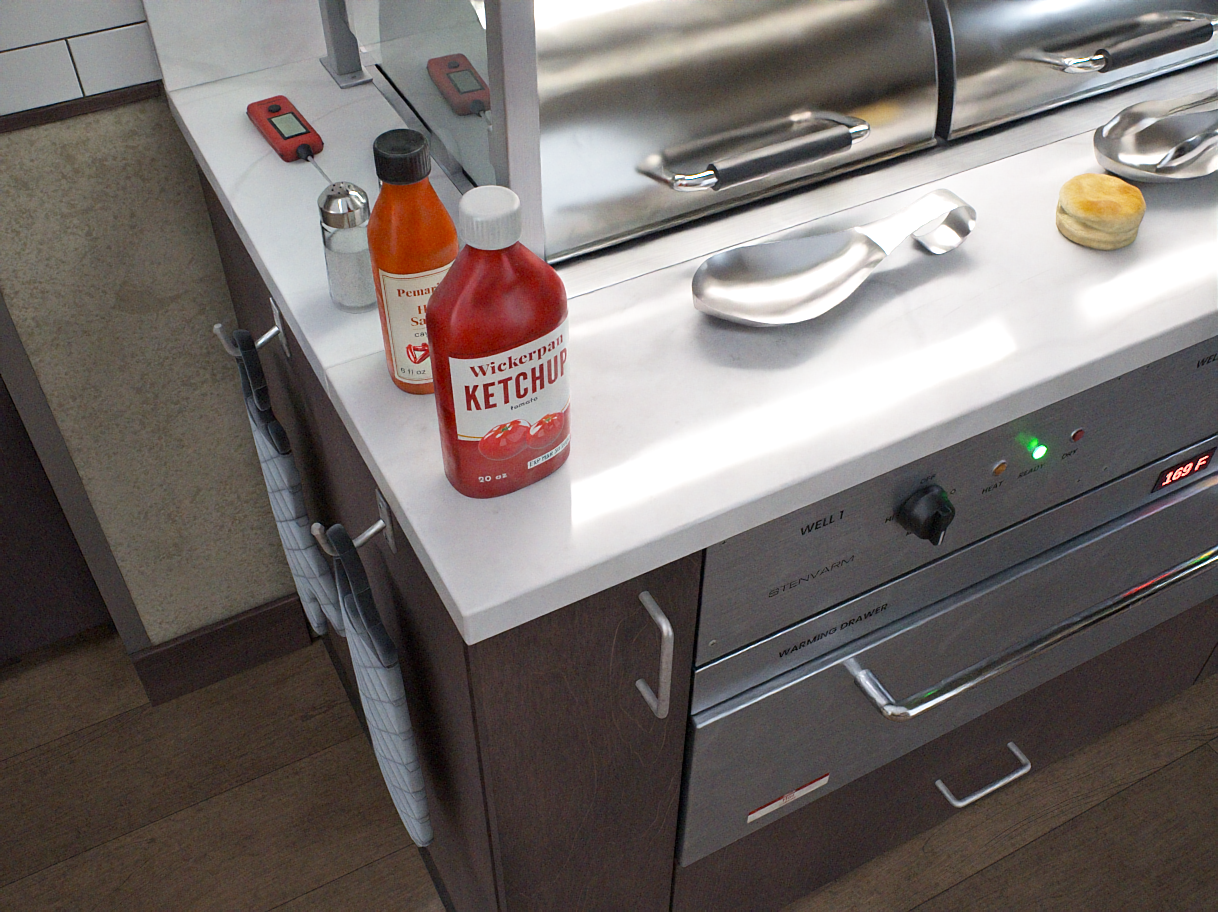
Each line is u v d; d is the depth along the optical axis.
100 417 1.357
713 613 0.898
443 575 0.744
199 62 1.135
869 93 1.017
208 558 1.570
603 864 1.082
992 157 1.068
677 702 0.956
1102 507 1.105
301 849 1.541
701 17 0.952
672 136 0.951
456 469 0.769
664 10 0.944
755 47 0.967
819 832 1.286
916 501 0.922
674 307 0.924
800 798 1.177
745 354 0.887
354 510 1.044
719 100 0.960
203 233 1.273
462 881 1.243
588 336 0.900
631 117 0.933
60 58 1.097
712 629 0.912
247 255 1.104
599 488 0.794
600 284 0.940
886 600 1.018
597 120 0.922
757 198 1.010
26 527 1.491
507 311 0.690
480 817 0.993
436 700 0.993
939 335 0.904
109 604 1.537
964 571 1.054
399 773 1.034
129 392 1.354
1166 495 1.160
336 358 0.881
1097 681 1.402
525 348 0.710
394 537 0.907
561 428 0.778
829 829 1.295
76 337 1.280
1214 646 1.530
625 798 1.019
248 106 1.091
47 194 1.169
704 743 1.004
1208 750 1.649
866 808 1.307
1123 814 1.583
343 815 1.574
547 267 0.708
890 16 1.010
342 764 1.625
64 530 1.521
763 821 1.170
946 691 1.047
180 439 1.428
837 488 0.830
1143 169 1.055
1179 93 1.147
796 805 1.184
